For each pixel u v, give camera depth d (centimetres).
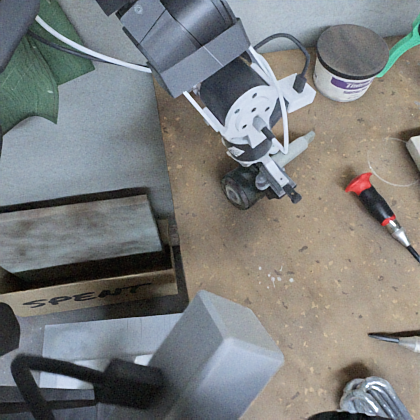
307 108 64.8
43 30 57.5
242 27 32.9
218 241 54.5
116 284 114.3
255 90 34.2
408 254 54.1
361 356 48.3
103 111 77.5
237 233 55.1
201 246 54.2
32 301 116.8
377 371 47.6
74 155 88.4
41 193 99.9
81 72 65.4
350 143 61.9
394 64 69.3
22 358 9.6
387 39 72.0
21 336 130.0
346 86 61.7
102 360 81.9
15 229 97.6
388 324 50.0
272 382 46.9
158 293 131.8
